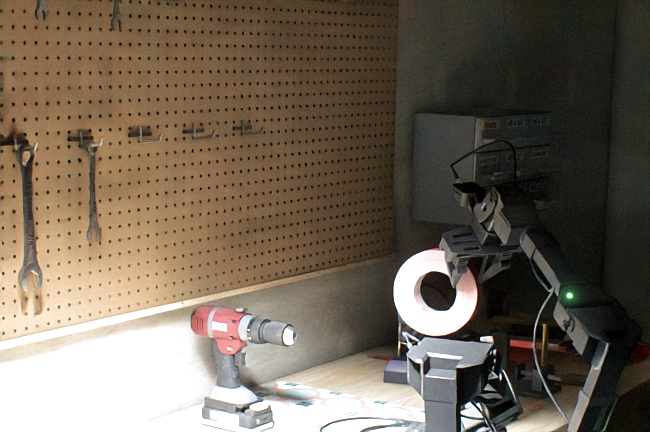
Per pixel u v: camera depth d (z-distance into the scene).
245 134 2.689
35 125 2.234
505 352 2.923
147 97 2.456
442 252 2.299
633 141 4.312
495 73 3.645
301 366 3.001
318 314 3.038
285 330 2.453
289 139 2.836
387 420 2.617
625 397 2.885
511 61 3.718
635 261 4.347
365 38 3.044
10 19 2.167
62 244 2.312
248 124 2.714
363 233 3.114
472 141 3.218
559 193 4.066
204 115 2.596
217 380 2.557
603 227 4.378
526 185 3.469
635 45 4.278
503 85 3.691
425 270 2.309
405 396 2.801
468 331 3.185
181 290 2.588
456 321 2.298
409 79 3.273
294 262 2.894
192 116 2.567
